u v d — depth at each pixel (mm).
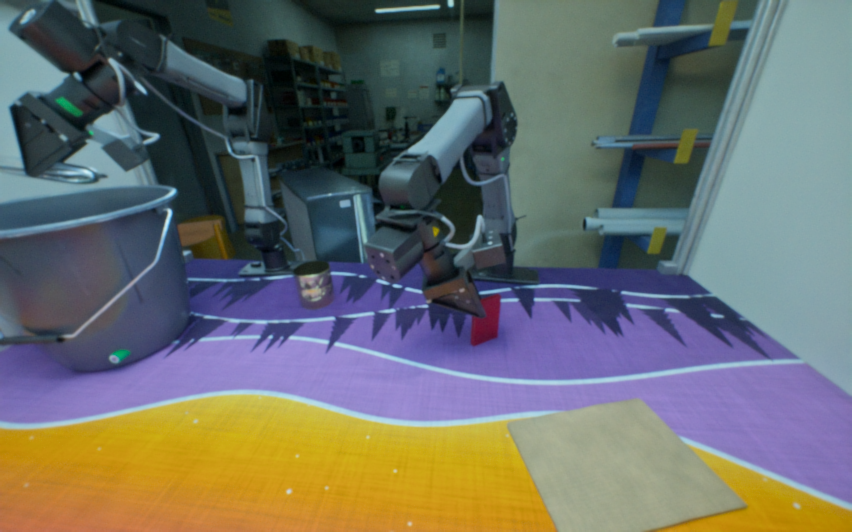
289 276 886
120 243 502
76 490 389
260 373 556
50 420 482
